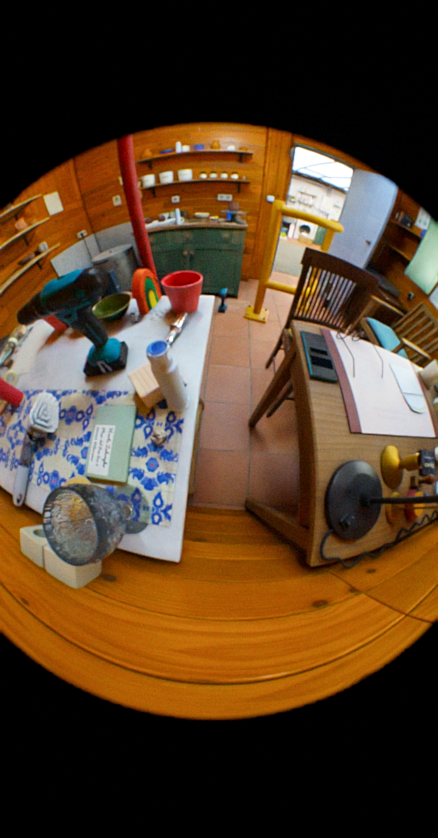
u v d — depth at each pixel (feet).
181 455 0.964
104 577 0.512
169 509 0.852
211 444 3.434
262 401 2.526
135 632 0.254
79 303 0.629
